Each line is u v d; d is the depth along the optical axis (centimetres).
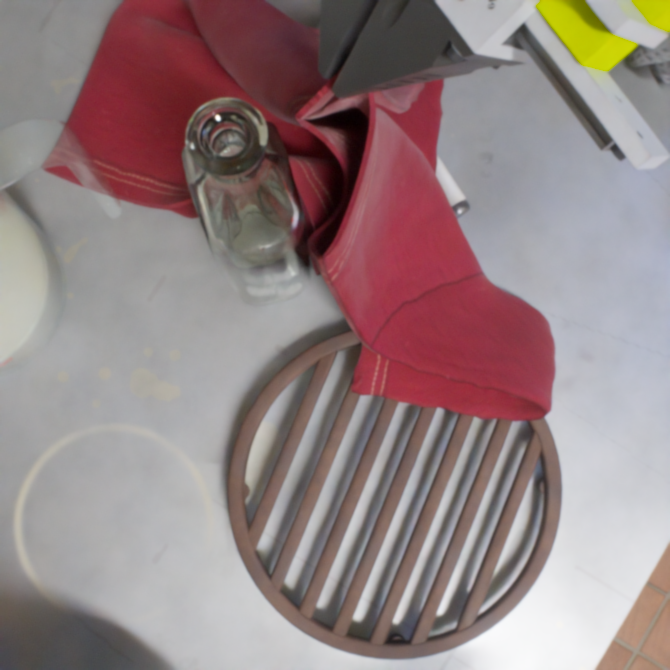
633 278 46.3
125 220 46.3
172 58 44.9
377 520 42.7
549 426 45.2
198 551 44.1
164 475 44.6
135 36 45.5
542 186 46.9
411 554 42.5
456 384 43.0
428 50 25.9
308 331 45.7
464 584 44.0
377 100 33.5
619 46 23.5
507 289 46.1
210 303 45.8
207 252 46.1
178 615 43.6
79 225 46.2
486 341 42.9
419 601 43.9
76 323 45.5
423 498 44.6
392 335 42.6
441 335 42.9
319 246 39.9
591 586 44.1
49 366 45.2
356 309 40.7
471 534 44.4
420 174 42.1
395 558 44.2
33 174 46.6
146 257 46.1
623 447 45.1
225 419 45.0
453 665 43.5
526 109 47.5
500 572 44.1
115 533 44.1
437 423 45.1
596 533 44.5
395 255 42.8
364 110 33.6
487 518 44.5
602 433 45.2
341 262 38.0
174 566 43.9
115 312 45.6
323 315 45.8
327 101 32.3
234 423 45.0
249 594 43.8
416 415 45.2
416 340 42.8
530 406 42.4
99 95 46.6
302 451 44.8
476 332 43.1
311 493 42.8
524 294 46.1
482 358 42.4
